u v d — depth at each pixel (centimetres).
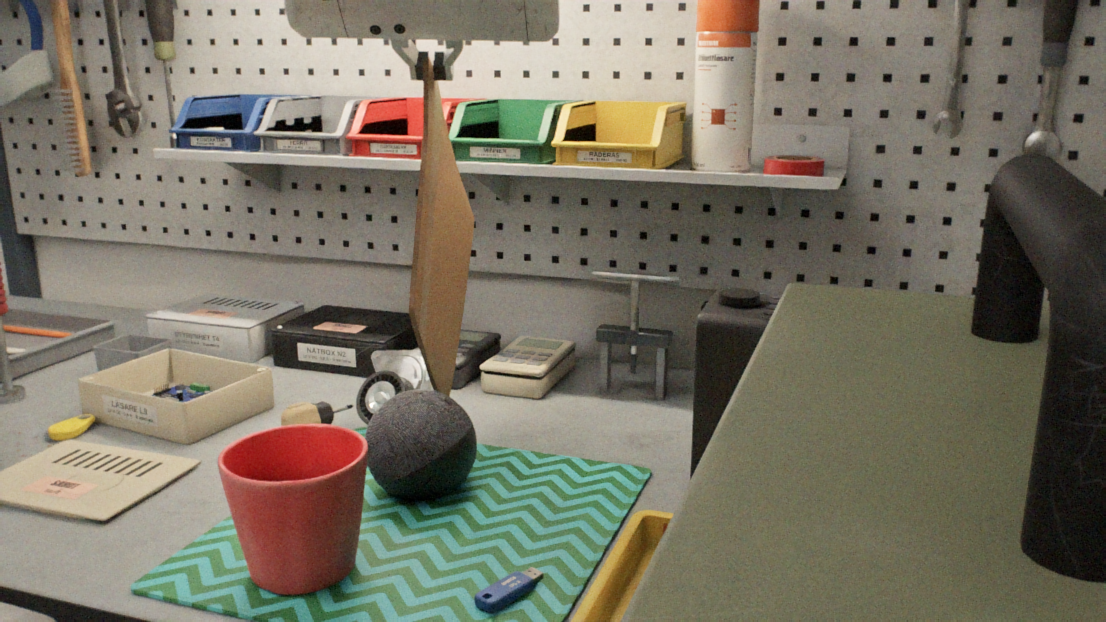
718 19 98.8
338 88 126.6
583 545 76.4
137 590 70.0
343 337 115.7
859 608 12.9
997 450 17.9
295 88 128.7
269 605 68.2
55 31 135.0
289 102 119.3
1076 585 13.4
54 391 111.5
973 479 16.7
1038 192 18.0
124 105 134.9
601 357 110.0
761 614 12.7
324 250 133.7
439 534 78.1
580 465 91.0
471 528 79.1
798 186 95.0
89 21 136.9
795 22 106.0
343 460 74.4
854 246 110.0
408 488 82.0
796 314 27.0
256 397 103.9
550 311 128.2
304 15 70.4
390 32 71.6
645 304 123.6
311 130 124.3
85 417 101.3
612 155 101.5
